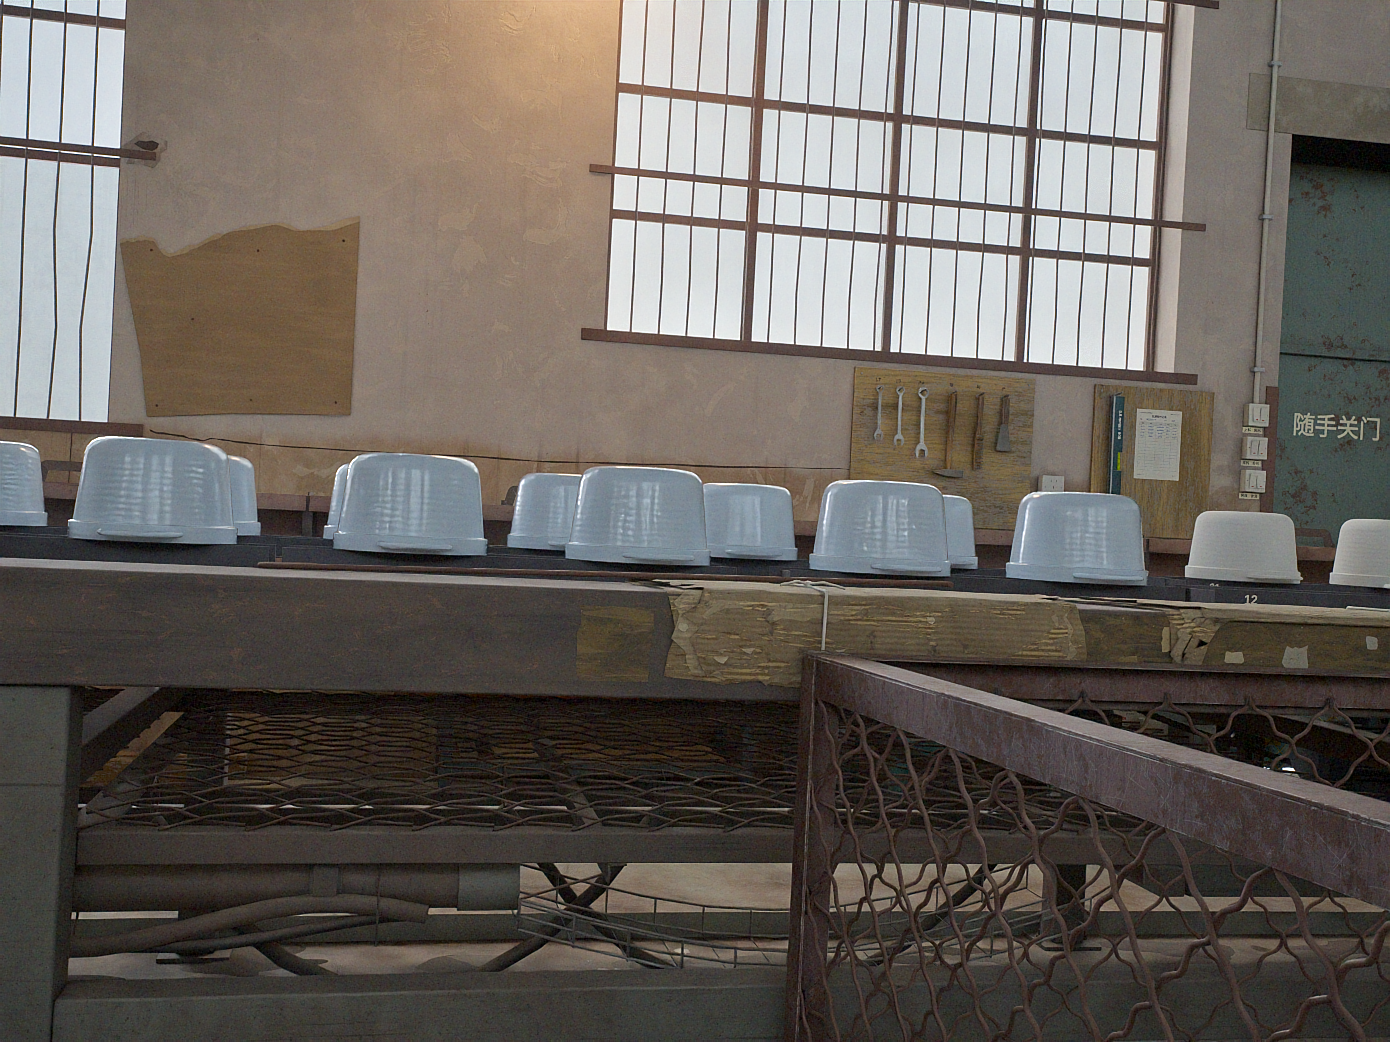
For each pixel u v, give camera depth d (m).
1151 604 1.916
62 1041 1.612
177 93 4.826
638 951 2.306
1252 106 5.629
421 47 4.986
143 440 2.129
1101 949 3.542
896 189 5.503
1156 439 5.547
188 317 4.832
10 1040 1.596
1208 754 1.052
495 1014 1.708
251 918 1.793
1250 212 5.636
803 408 5.277
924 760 2.841
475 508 2.268
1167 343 5.634
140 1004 1.628
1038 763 1.194
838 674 1.624
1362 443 6.243
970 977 1.295
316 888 1.820
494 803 2.576
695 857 1.879
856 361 5.317
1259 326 5.626
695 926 3.472
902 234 5.534
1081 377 5.500
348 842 1.789
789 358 5.264
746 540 2.915
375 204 4.959
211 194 4.850
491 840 1.825
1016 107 5.445
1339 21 5.705
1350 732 2.522
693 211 5.367
